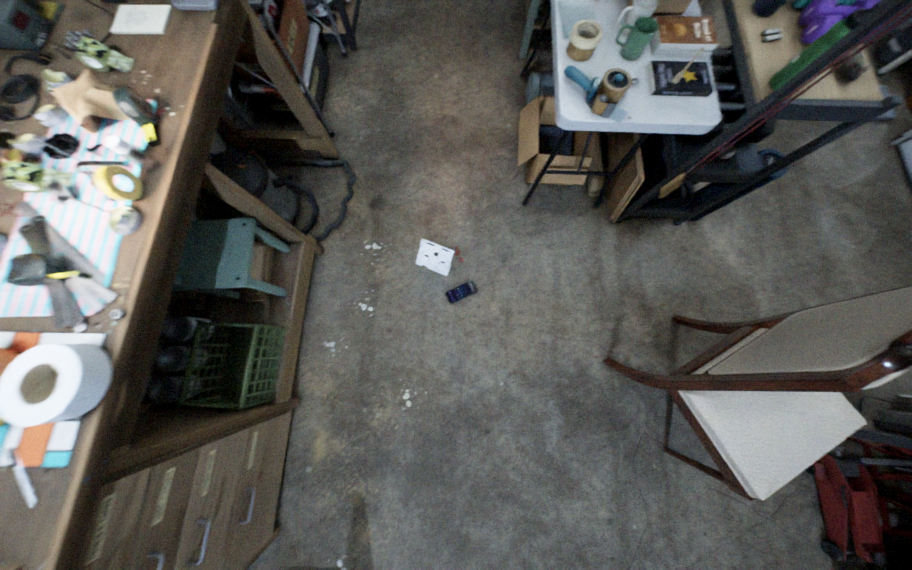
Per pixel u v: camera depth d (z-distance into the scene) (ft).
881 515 4.203
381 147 5.866
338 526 4.350
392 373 4.854
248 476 3.507
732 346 3.605
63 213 2.242
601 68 3.285
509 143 5.875
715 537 4.297
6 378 1.793
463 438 4.620
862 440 4.590
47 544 1.746
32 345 2.012
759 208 5.520
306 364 4.893
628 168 4.520
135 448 2.341
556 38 3.398
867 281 5.184
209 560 2.979
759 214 5.492
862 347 2.018
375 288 5.192
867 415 4.674
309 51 5.351
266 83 5.178
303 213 5.536
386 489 4.460
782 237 5.383
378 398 4.764
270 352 4.264
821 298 5.116
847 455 4.359
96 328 2.044
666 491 4.438
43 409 1.750
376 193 5.628
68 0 2.764
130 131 2.412
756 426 3.201
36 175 2.202
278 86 4.199
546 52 6.409
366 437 4.630
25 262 1.989
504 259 5.307
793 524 4.331
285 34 4.629
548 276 5.229
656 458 4.543
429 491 4.451
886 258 5.281
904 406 4.702
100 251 2.168
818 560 4.226
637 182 4.206
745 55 3.061
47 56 2.573
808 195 5.579
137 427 3.233
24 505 1.794
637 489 4.446
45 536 1.756
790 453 3.145
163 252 2.286
